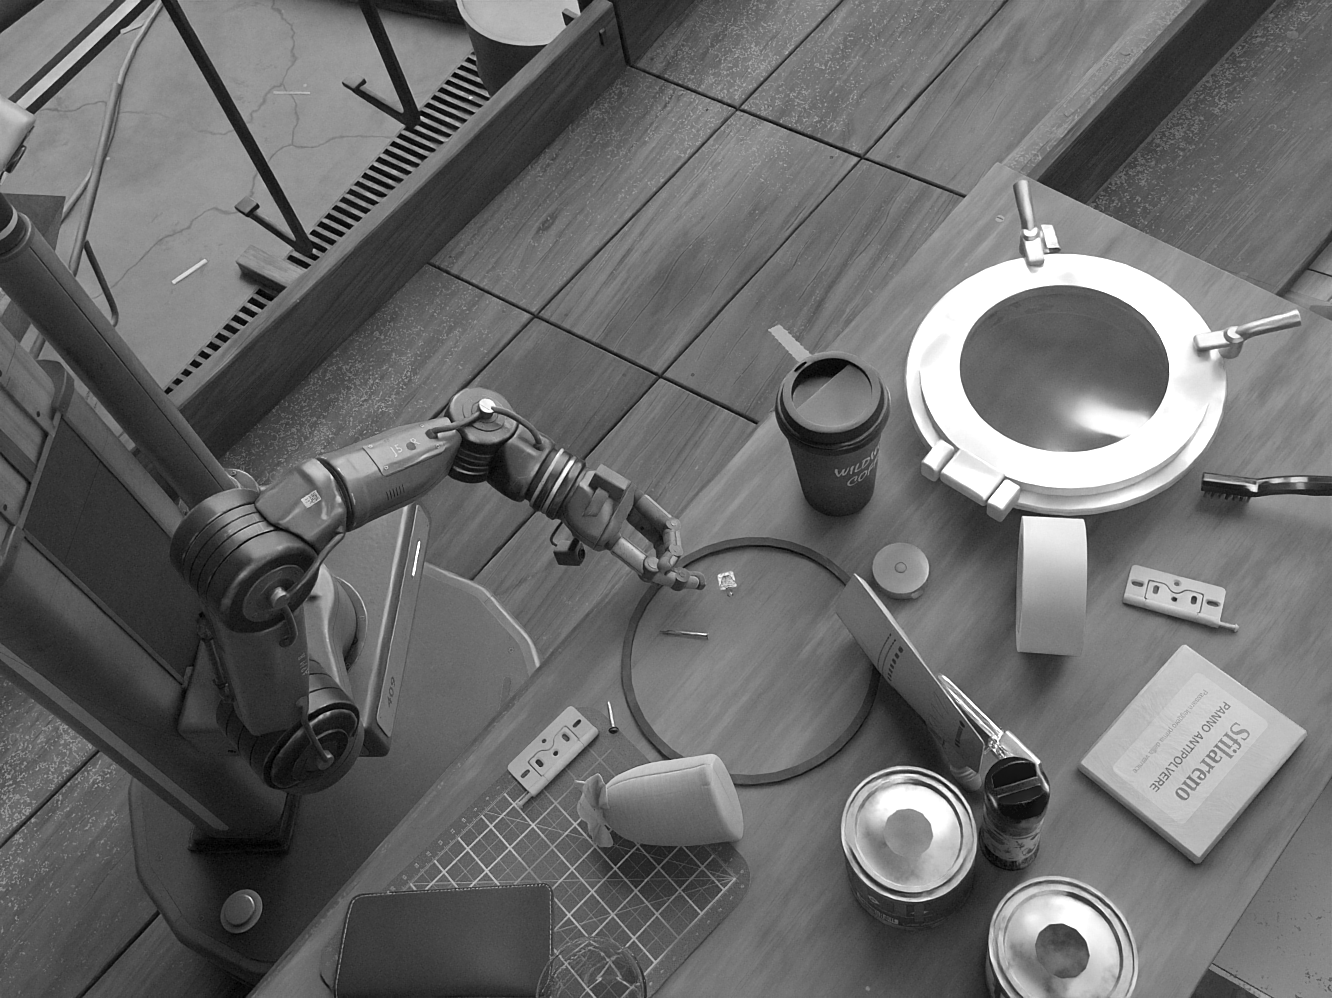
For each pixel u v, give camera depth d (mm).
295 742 1345
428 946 1210
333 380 2451
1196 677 1238
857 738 1261
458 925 1216
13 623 1300
